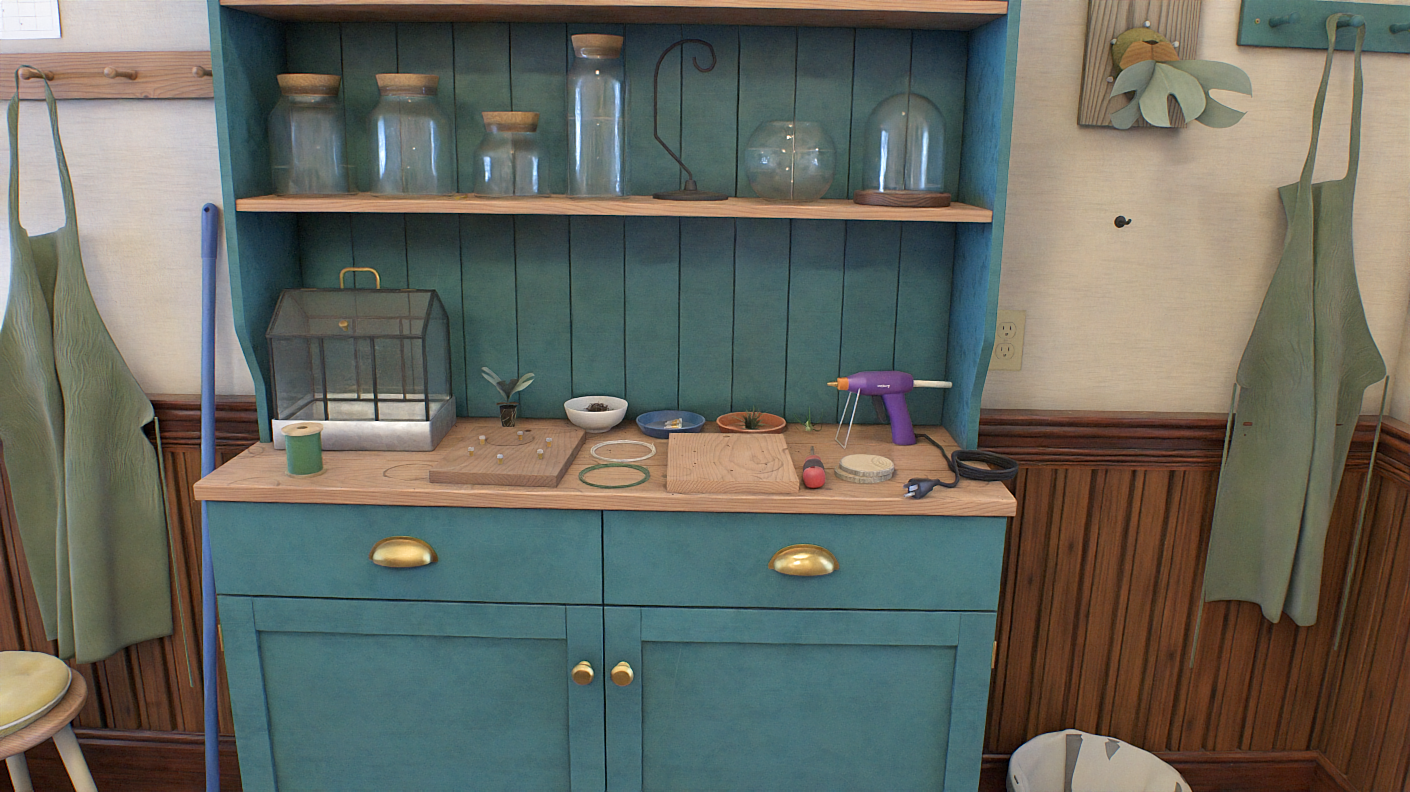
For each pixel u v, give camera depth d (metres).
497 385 1.699
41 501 1.842
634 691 1.524
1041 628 1.949
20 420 1.785
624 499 1.436
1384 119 1.719
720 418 1.758
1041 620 1.945
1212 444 1.846
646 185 1.709
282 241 1.668
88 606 1.781
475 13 1.528
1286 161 1.739
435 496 1.436
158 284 1.804
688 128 1.685
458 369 1.789
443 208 1.498
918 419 1.807
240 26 1.492
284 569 1.479
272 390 1.580
